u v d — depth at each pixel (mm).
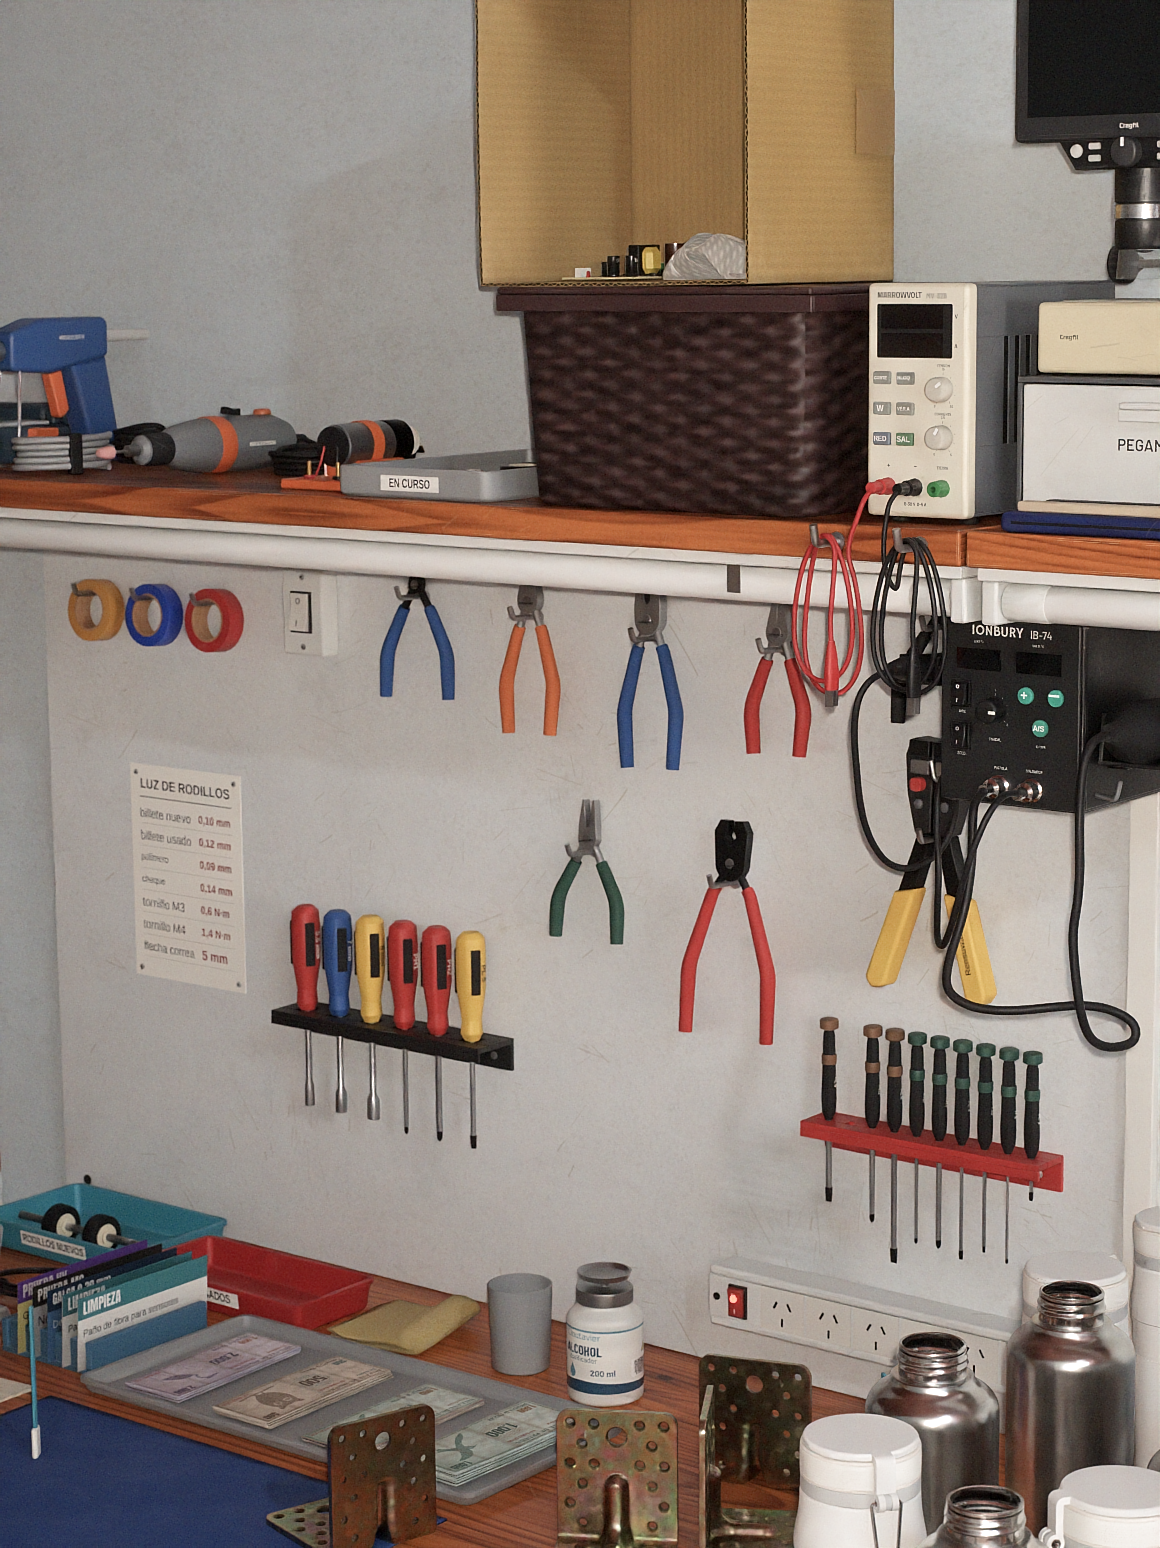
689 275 2416
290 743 2989
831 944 2635
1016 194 2459
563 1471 2374
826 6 2328
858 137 2371
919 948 2582
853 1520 1870
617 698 2741
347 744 2944
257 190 2950
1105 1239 2509
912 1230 2623
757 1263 2715
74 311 3122
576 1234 2849
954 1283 2604
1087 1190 2514
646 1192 2793
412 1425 2368
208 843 3072
